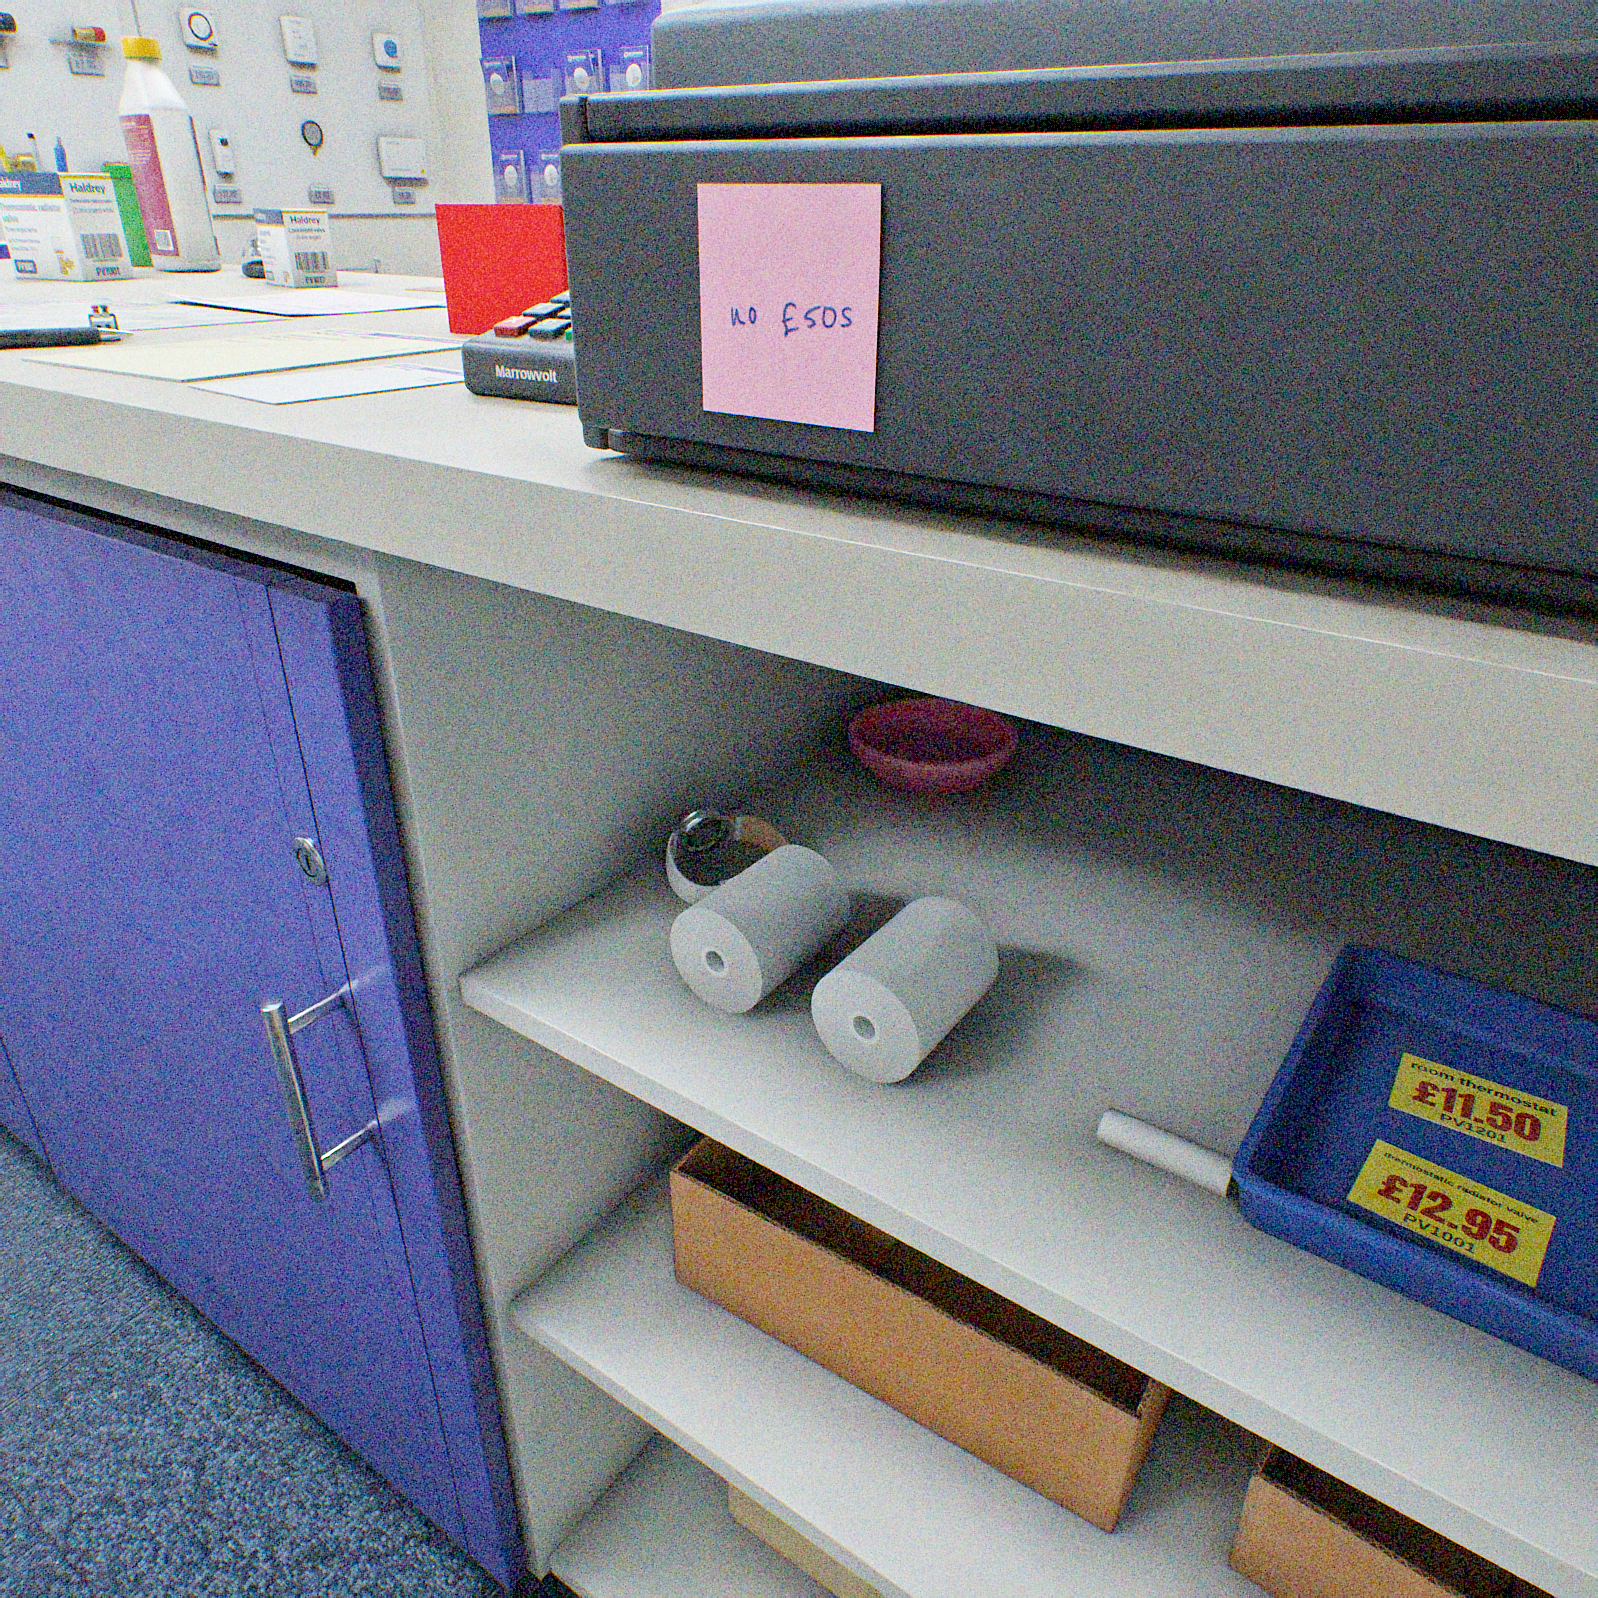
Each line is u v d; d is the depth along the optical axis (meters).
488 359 0.522
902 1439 0.666
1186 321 0.261
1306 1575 0.570
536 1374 0.794
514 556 0.395
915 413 0.308
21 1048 1.101
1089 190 0.262
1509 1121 0.525
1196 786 0.835
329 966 0.644
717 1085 0.549
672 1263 0.775
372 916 0.593
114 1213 1.130
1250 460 0.264
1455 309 0.231
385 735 0.560
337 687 0.530
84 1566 0.978
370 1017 0.638
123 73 3.023
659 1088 0.553
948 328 0.294
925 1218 0.478
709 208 0.320
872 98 0.298
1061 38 0.291
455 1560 0.985
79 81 2.949
